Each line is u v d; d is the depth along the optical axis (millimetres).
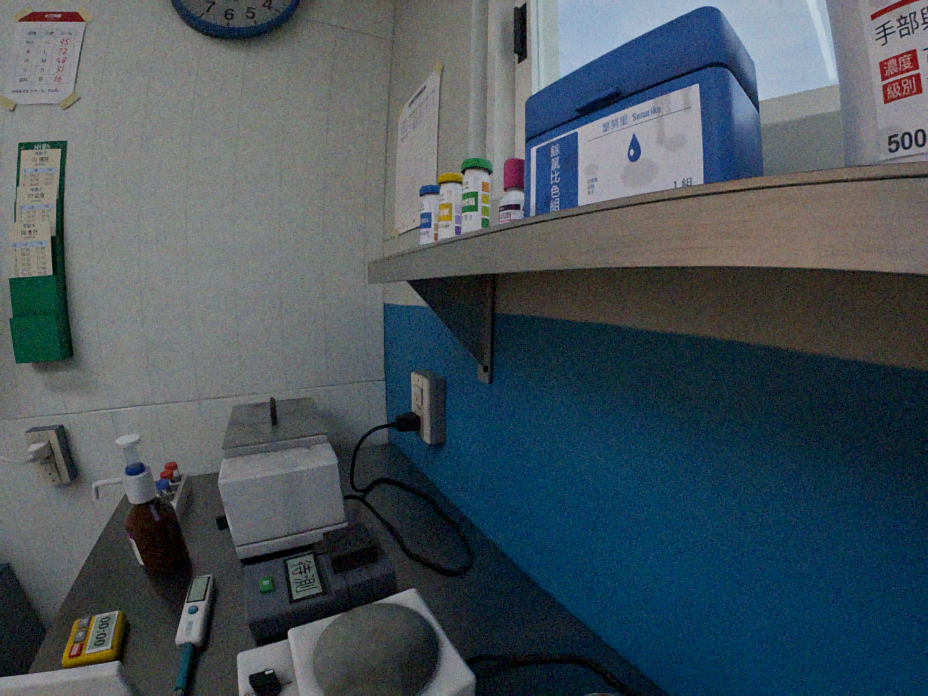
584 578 346
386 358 861
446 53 501
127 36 407
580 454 346
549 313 369
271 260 683
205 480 593
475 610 368
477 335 460
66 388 475
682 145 124
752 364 201
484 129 478
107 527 399
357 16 652
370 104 726
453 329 438
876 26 58
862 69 69
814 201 67
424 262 271
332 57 651
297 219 696
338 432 831
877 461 135
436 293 416
